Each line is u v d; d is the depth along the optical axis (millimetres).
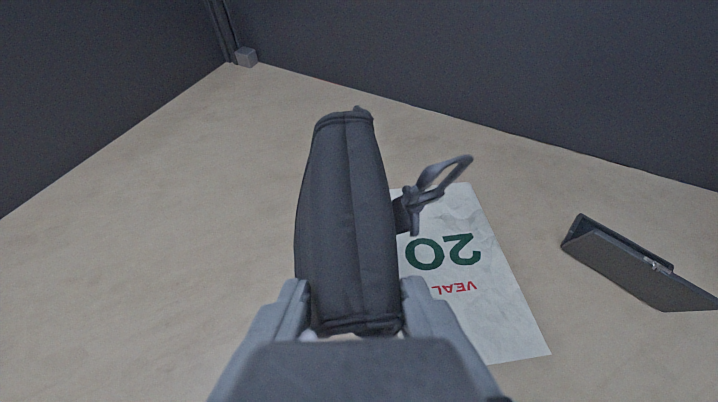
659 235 463
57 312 368
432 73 578
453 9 479
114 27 498
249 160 538
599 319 382
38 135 454
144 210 465
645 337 370
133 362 338
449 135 596
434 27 512
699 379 343
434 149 570
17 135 432
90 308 372
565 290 404
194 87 674
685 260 437
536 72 498
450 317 97
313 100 656
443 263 422
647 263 334
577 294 401
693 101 439
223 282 398
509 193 507
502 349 356
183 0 591
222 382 71
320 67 681
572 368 346
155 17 553
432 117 631
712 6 360
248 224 455
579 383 337
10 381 323
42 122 454
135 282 394
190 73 663
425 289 117
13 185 448
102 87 512
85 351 343
